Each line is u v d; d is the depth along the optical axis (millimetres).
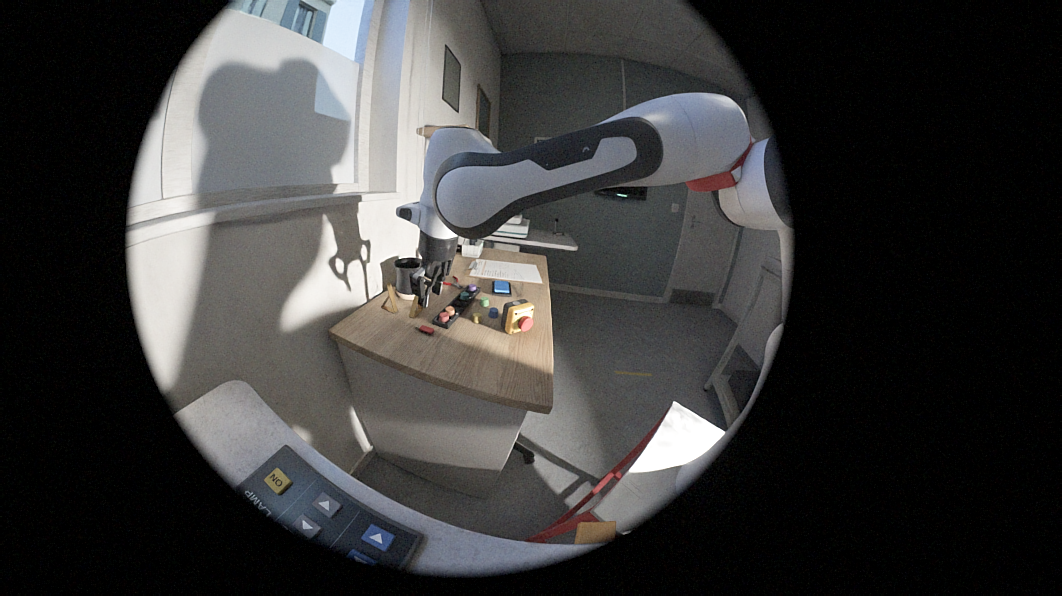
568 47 1632
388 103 666
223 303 259
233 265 278
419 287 389
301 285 427
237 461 101
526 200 205
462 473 500
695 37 740
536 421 890
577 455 675
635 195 1815
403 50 599
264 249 337
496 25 1478
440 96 910
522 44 1734
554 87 1894
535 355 450
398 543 78
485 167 207
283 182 476
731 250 1497
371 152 734
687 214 1676
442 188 225
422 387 425
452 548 82
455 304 643
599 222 2075
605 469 570
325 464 147
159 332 134
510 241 1404
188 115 196
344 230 538
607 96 1728
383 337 490
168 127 162
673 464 212
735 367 809
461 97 1143
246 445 127
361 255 612
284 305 385
